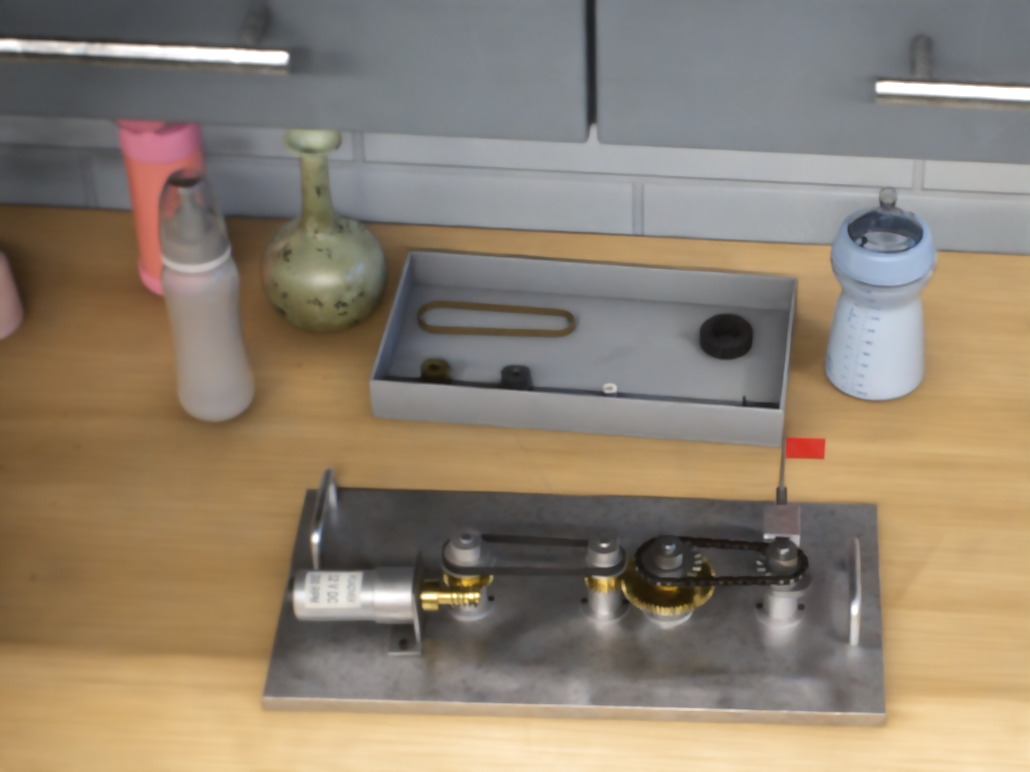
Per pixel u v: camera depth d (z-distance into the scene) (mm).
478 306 1903
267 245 1868
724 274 1898
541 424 1804
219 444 1788
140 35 1104
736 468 1784
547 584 1672
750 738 1589
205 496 1746
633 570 1643
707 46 1094
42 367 1847
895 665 1641
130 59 1061
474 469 1775
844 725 1599
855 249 1768
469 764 1566
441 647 1625
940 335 1905
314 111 1127
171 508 1736
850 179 1992
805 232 2029
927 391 1854
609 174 2000
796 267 1965
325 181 1819
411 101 1121
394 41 1100
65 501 1738
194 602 1667
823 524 1724
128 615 1656
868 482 1776
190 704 1598
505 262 1907
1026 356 1889
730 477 1776
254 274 1938
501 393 1788
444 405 1800
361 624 1639
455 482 1764
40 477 1756
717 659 1624
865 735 1594
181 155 1830
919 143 1123
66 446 1781
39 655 1627
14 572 1684
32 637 1639
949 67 1096
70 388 1830
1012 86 1055
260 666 1625
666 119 1121
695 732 1592
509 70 1107
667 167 1993
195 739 1576
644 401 1783
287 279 1841
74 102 1129
